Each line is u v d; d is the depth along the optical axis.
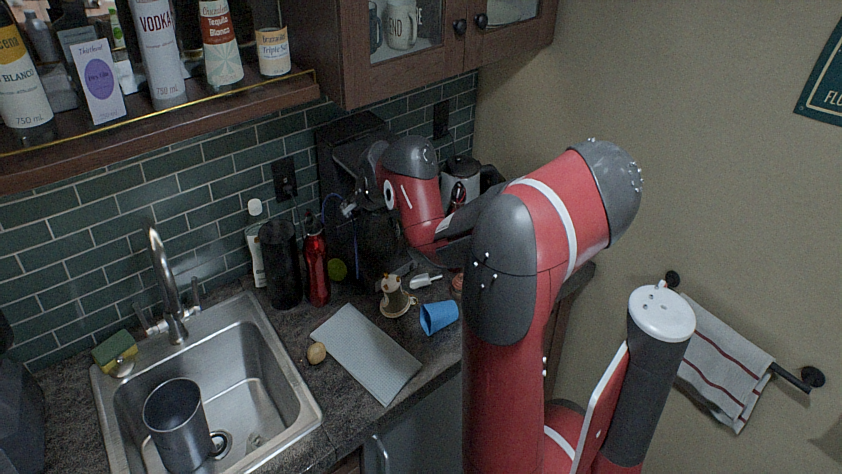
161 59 1.052
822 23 1.012
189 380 1.313
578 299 1.762
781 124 1.105
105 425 1.185
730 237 1.268
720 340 1.292
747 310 1.283
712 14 1.157
